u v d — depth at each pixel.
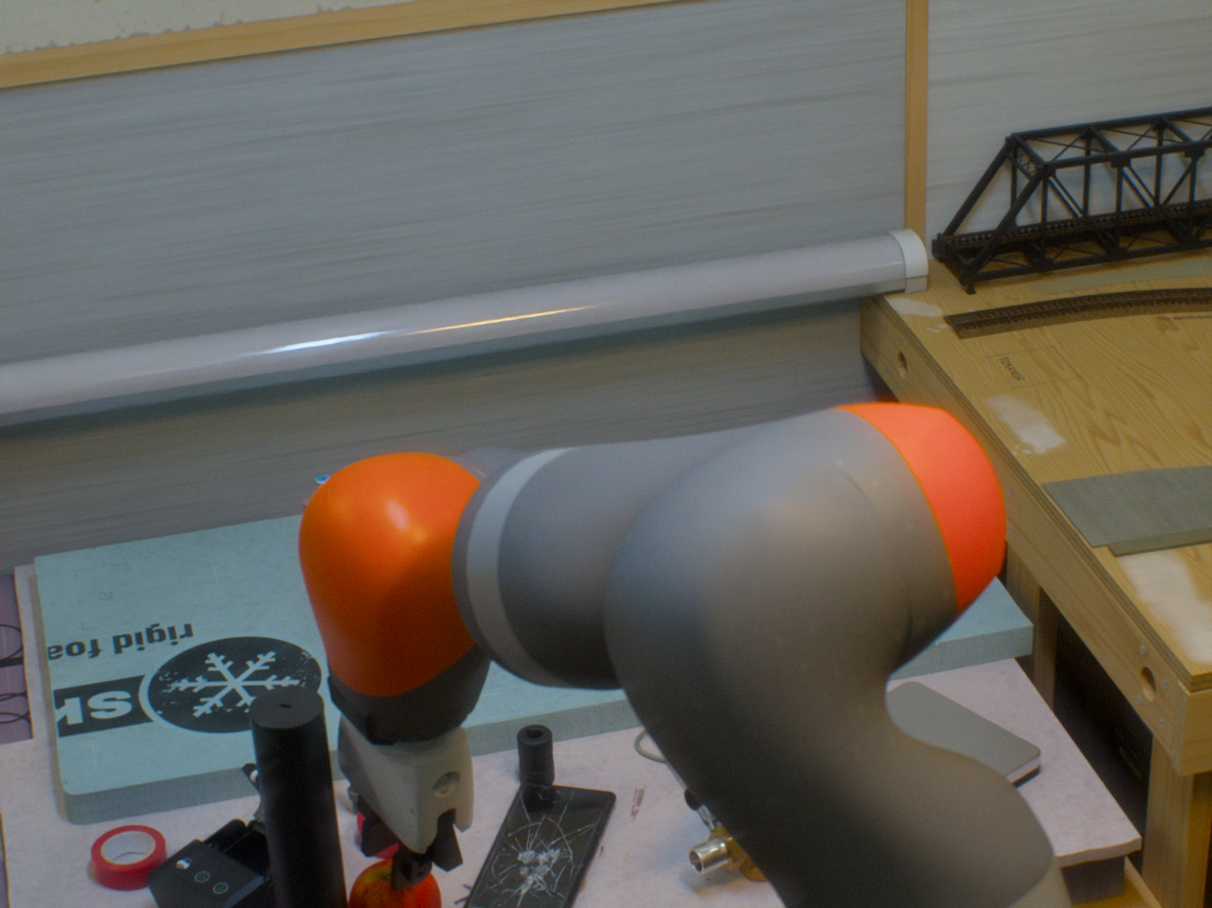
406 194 2.320
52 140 2.214
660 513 1.242
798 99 2.372
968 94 2.409
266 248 2.310
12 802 2.053
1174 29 2.431
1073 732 2.297
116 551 2.329
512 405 2.446
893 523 1.232
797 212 2.426
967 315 2.363
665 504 1.246
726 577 1.202
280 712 1.743
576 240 2.383
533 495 1.403
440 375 2.412
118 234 2.269
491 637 1.430
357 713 1.646
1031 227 2.451
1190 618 1.919
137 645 2.192
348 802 2.038
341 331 2.304
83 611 2.243
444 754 1.698
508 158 2.328
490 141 2.316
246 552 2.319
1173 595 1.948
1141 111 2.464
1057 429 2.180
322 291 2.343
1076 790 2.013
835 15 2.343
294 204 2.297
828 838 1.237
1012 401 2.227
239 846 1.954
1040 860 1.287
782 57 2.349
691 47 2.322
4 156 2.209
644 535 1.238
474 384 2.426
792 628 1.206
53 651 2.188
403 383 2.407
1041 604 2.198
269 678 2.141
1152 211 2.507
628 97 2.330
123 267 2.284
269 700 1.756
